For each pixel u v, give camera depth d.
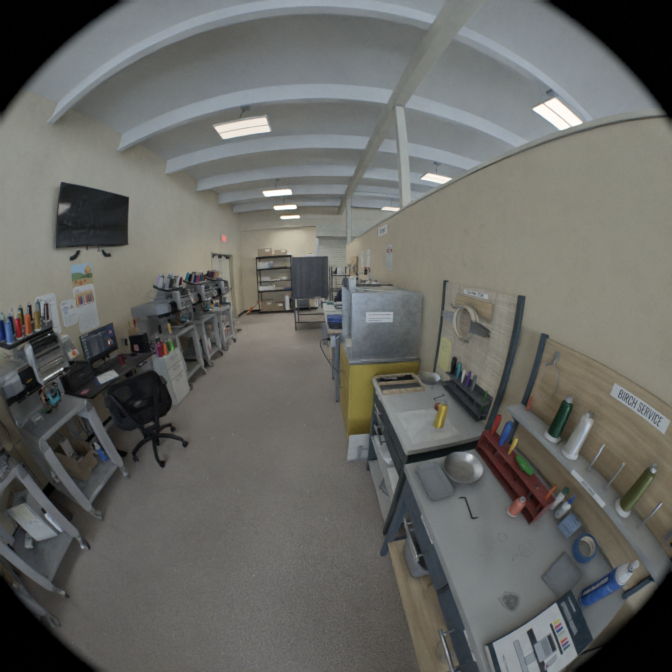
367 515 1.292
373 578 0.844
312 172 4.017
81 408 0.960
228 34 0.503
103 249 1.739
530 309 0.669
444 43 0.478
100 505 0.900
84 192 1.091
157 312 2.368
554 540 0.284
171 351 2.431
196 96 1.264
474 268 1.003
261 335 5.343
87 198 1.169
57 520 0.381
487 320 0.899
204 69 0.873
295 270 5.187
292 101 1.569
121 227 1.889
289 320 6.762
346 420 1.995
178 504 1.210
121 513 0.936
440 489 0.593
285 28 0.580
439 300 1.408
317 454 1.889
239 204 6.270
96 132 0.852
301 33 0.669
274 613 0.611
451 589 0.293
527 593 0.182
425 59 0.712
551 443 0.452
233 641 0.384
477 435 0.864
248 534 1.107
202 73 0.922
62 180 0.752
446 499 0.556
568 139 0.257
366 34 0.685
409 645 0.395
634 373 0.237
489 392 0.888
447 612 0.272
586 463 0.328
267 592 0.736
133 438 1.766
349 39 0.767
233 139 2.521
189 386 2.819
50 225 0.829
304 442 2.037
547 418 0.542
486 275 0.918
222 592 0.674
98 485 0.920
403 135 1.588
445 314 1.166
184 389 2.626
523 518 0.405
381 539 1.102
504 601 0.194
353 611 0.646
